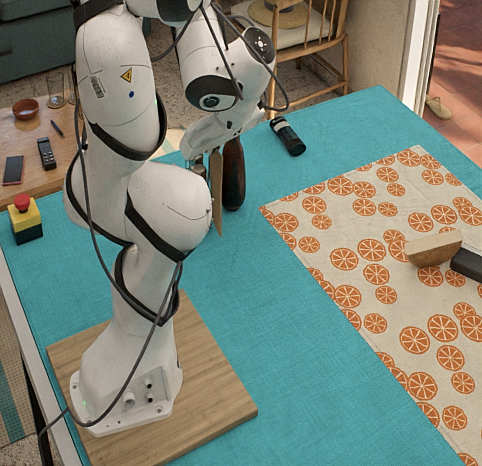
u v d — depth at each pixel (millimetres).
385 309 1491
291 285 1532
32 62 3815
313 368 1366
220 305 1477
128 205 1051
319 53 3997
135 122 932
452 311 1495
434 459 1221
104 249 1585
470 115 3847
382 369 1371
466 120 3803
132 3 878
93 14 870
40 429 2000
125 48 866
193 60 1246
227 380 1312
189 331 1397
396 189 1810
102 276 1521
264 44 1261
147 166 1075
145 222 1053
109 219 1065
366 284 1545
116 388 1193
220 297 1495
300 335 1427
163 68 4034
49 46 3833
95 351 1226
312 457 1217
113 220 1065
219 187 1495
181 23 1066
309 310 1480
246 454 1216
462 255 1591
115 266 1156
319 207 1737
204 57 1242
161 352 1213
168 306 1142
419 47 3363
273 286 1527
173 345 1253
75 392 1257
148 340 1041
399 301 1511
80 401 1242
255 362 1370
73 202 1069
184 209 1047
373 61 3582
